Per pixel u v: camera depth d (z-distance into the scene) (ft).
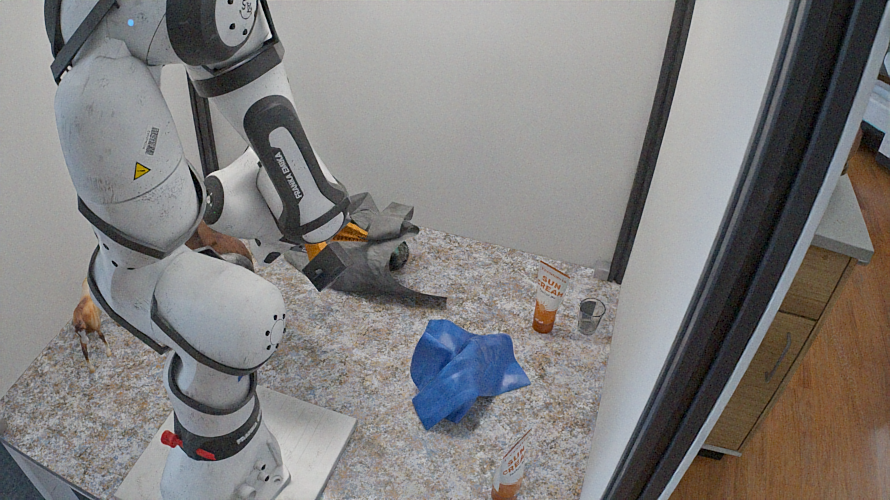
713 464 5.724
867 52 0.626
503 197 4.154
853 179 10.219
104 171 1.589
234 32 1.613
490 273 4.183
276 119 2.246
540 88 3.605
